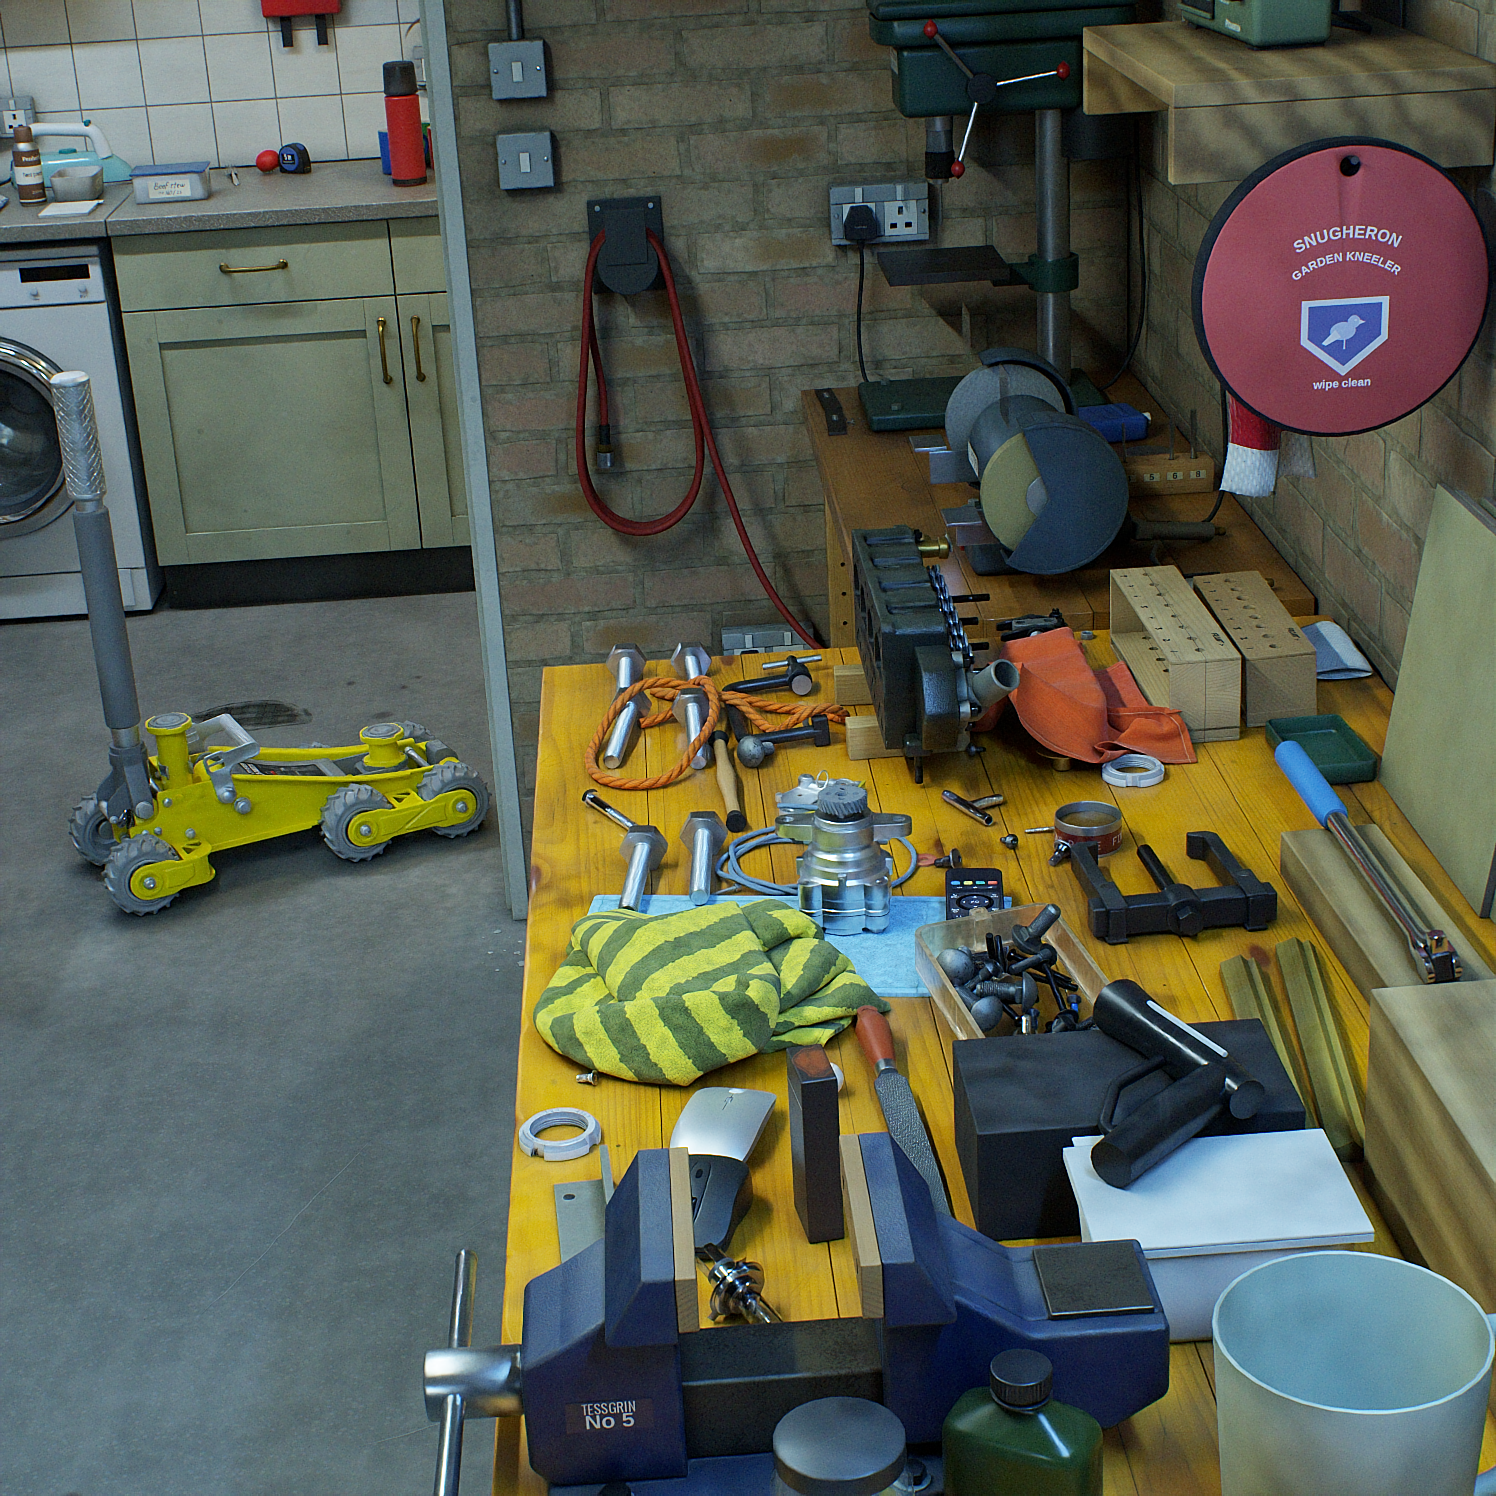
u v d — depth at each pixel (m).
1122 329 3.928
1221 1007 2.004
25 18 5.882
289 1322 3.205
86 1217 3.460
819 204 3.832
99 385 5.632
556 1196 1.794
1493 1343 1.311
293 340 5.613
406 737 4.723
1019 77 3.470
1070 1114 1.701
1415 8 2.394
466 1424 2.993
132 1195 3.506
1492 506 2.221
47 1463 2.967
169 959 4.182
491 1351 1.491
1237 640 2.554
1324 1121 1.818
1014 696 2.440
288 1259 3.338
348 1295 3.253
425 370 5.645
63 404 4.125
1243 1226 1.573
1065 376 3.703
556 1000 2.010
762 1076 1.942
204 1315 3.229
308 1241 3.375
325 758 4.623
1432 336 2.224
